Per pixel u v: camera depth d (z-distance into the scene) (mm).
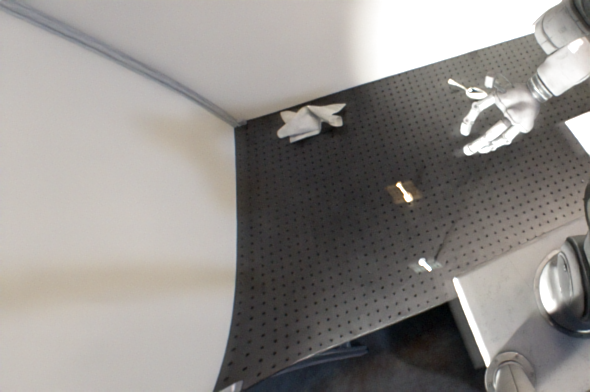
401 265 839
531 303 606
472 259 840
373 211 912
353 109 1085
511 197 917
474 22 1091
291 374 1351
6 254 620
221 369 754
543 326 587
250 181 970
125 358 655
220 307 780
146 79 890
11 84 728
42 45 797
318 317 787
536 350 569
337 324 778
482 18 1089
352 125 1054
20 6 798
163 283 707
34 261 628
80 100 768
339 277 830
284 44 911
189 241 769
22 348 604
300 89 1056
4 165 661
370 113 1074
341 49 991
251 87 986
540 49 1186
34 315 614
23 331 607
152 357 676
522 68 1145
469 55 1184
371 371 1340
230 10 815
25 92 730
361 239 875
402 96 1104
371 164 991
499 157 980
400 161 985
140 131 803
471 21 1083
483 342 578
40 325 614
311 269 842
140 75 886
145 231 716
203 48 870
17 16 805
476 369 1333
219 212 866
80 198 683
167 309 701
